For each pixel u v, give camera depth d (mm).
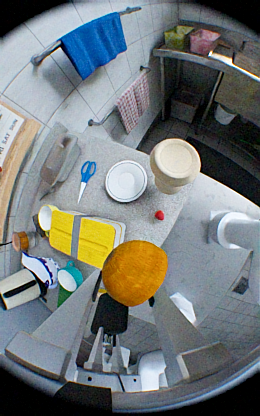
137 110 668
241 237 214
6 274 355
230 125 884
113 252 83
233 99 473
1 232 271
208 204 399
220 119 865
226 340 763
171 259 412
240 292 874
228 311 872
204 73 719
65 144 328
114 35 174
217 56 304
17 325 204
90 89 372
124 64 388
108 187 337
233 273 345
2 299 186
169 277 406
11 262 371
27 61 112
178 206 305
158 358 151
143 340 1062
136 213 327
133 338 1095
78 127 465
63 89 279
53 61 170
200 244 393
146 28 242
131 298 60
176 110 1067
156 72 634
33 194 409
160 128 1249
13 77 118
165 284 406
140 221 323
